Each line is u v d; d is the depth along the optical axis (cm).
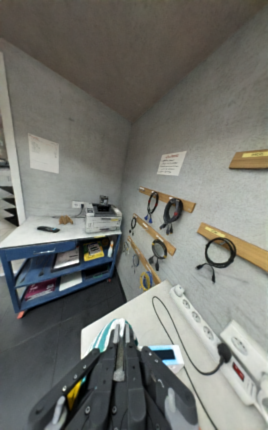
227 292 37.4
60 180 102.0
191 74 54.4
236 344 33.1
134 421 5.8
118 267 136.7
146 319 40.9
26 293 92.5
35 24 50.9
